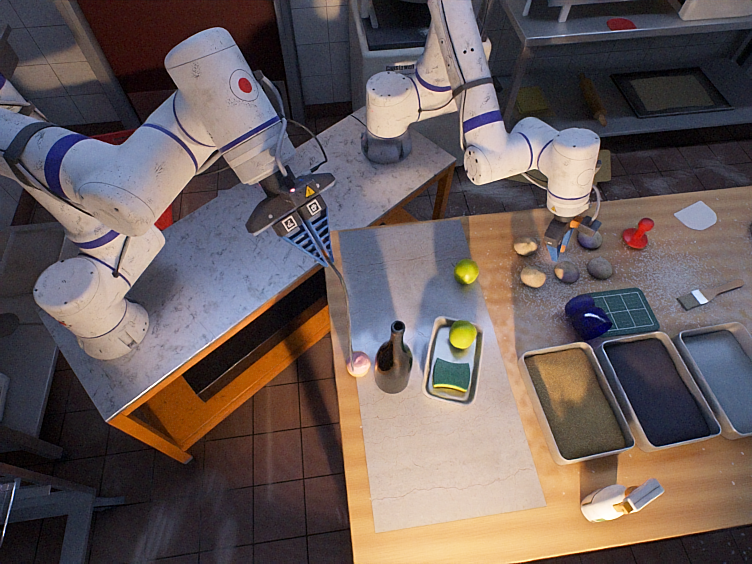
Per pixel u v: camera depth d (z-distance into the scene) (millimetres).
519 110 2711
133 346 1380
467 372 1138
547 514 1003
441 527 989
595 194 2675
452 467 1051
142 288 1498
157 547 1740
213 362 1790
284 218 705
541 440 1085
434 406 1124
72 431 1962
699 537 1765
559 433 1068
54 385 2067
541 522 995
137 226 642
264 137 644
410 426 1099
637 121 2682
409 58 2040
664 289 1302
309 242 749
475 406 1125
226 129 632
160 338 1406
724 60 2995
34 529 1770
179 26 2397
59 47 2422
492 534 983
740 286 1301
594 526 991
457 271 1272
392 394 1140
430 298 1282
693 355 1188
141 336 1391
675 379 1140
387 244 1379
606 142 2903
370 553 964
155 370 1352
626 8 2143
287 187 646
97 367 1356
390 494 1021
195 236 1609
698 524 994
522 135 1143
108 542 1748
